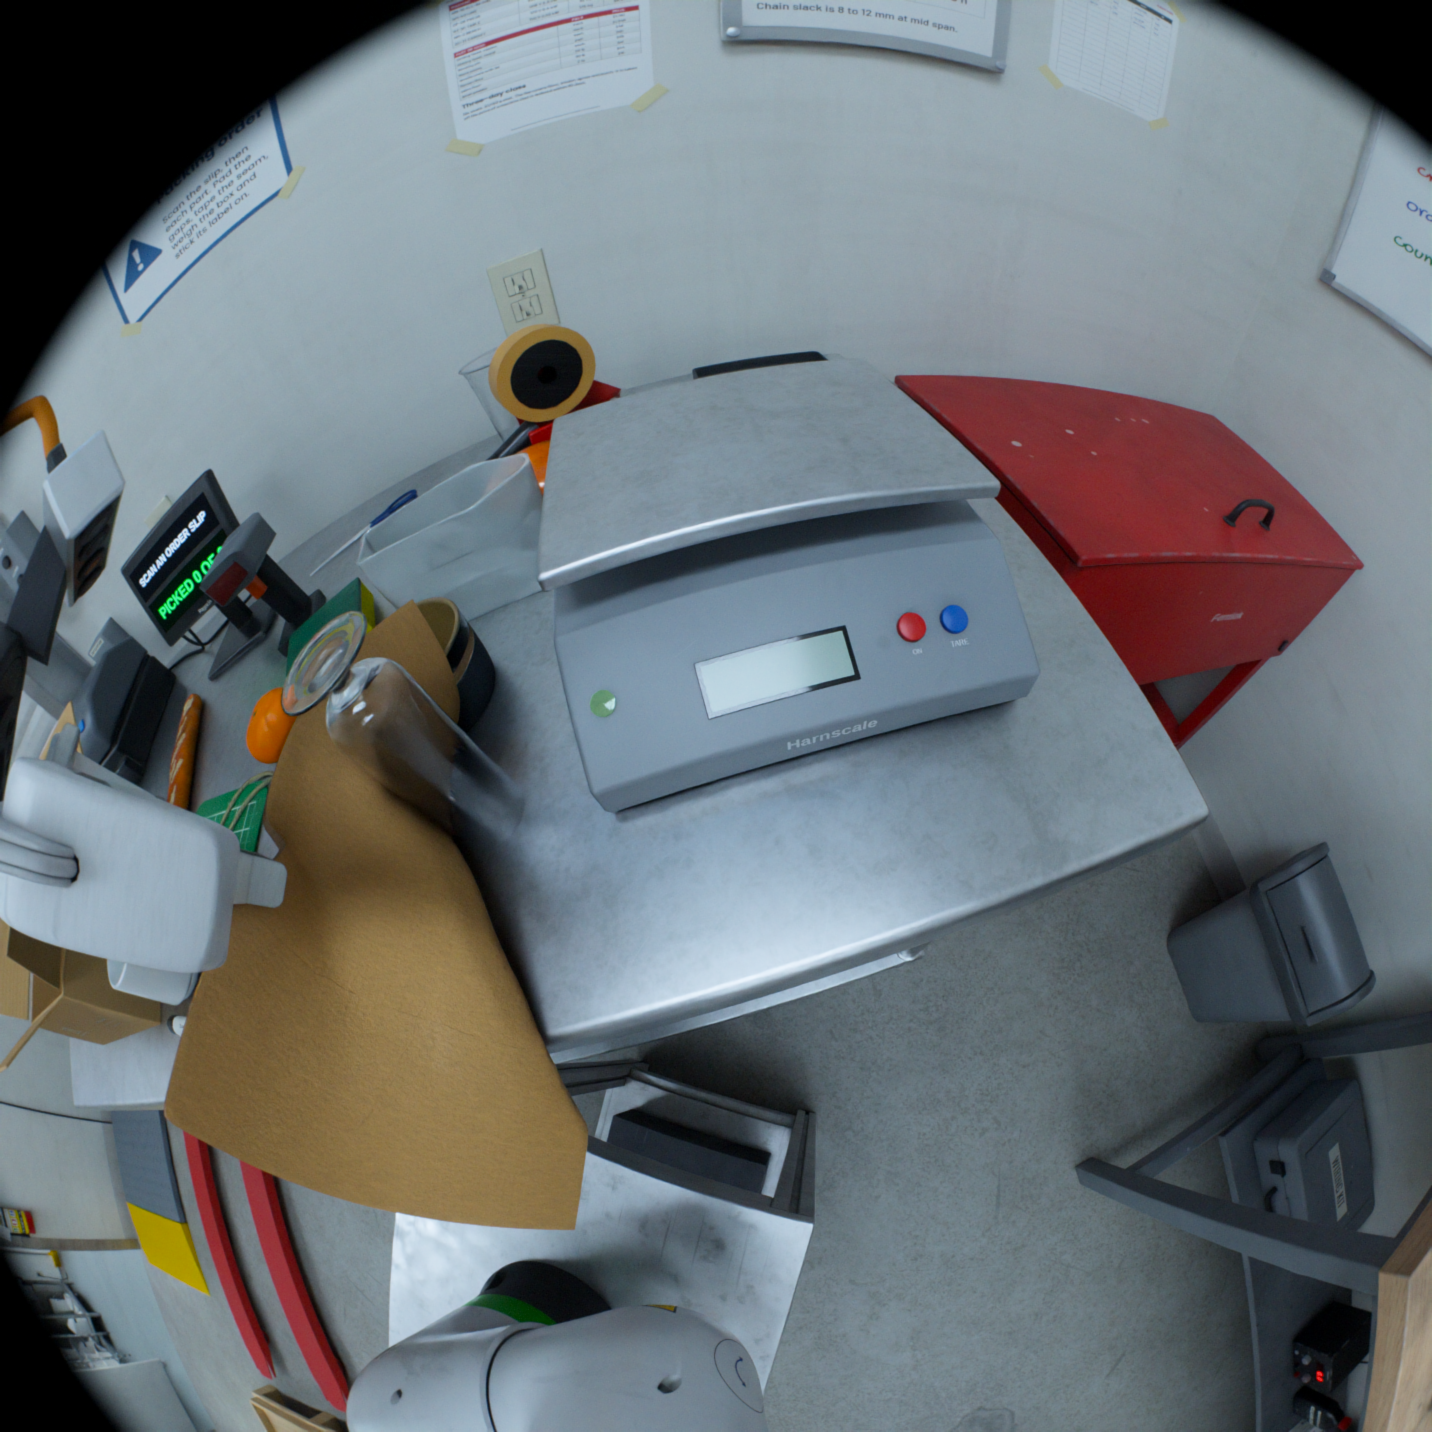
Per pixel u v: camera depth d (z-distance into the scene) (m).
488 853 0.272
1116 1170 0.837
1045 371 0.616
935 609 0.267
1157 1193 0.665
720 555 0.258
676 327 0.453
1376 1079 0.676
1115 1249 0.873
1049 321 0.521
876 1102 1.028
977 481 0.234
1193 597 0.519
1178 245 0.339
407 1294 0.298
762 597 0.253
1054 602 0.347
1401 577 0.457
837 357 0.535
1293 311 0.349
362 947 0.179
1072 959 1.138
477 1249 0.334
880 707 0.268
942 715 0.292
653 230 0.314
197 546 0.232
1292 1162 0.645
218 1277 0.546
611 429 0.262
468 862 0.270
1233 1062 1.026
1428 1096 0.513
